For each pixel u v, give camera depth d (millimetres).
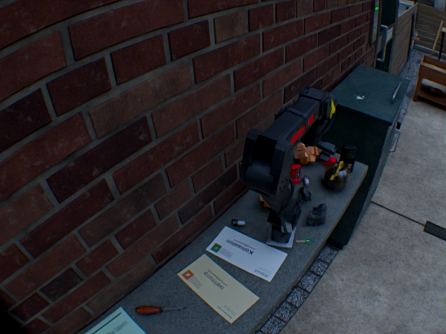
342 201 933
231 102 760
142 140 558
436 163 2321
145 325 567
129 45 462
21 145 340
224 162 836
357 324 1216
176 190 696
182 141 657
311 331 1229
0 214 313
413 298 1269
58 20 330
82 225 485
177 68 572
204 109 684
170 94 581
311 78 1132
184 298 652
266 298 653
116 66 453
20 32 281
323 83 1263
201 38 595
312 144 793
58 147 401
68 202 446
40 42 317
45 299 413
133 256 631
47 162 388
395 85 1387
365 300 1347
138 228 621
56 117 387
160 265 739
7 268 324
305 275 1561
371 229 1809
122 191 551
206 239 829
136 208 599
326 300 1395
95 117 450
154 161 604
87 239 499
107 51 431
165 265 743
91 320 543
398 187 2126
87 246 506
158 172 630
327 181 965
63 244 446
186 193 733
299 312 1347
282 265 742
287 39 882
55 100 374
